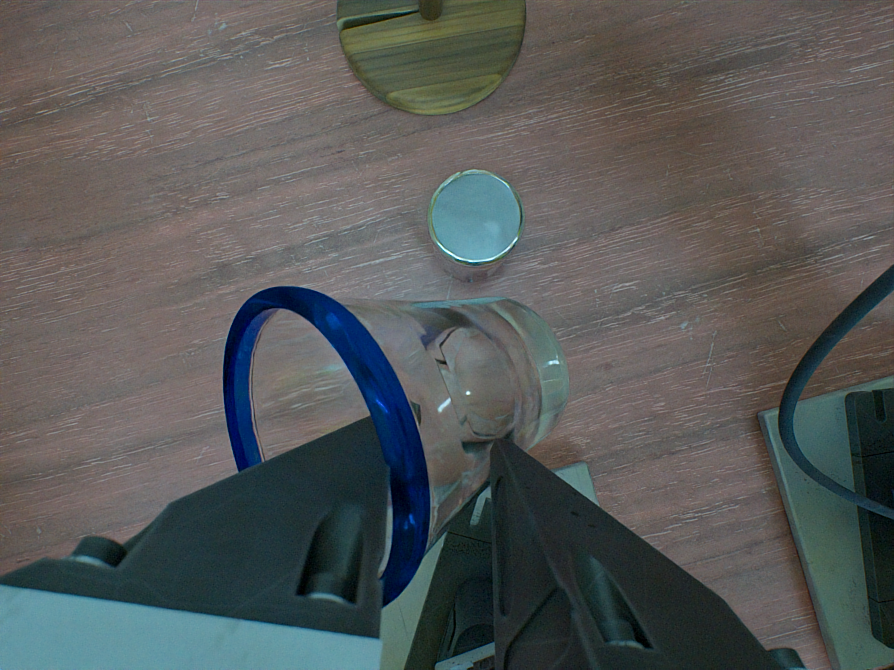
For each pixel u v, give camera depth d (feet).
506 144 1.349
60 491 1.340
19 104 1.368
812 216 1.335
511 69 1.354
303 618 0.174
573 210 1.343
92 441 1.342
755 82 1.346
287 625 0.170
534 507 0.297
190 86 1.363
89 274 1.354
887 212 1.333
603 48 1.353
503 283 1.340
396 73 1.284
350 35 1.288
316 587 0.191
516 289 1.339
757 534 1.316
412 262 1.344
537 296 1.338
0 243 1.359
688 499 1.320
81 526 1.337
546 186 1.345
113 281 1.352
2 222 1.360
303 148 1.356
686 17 1.352
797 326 1.328
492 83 1.293
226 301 1.348
